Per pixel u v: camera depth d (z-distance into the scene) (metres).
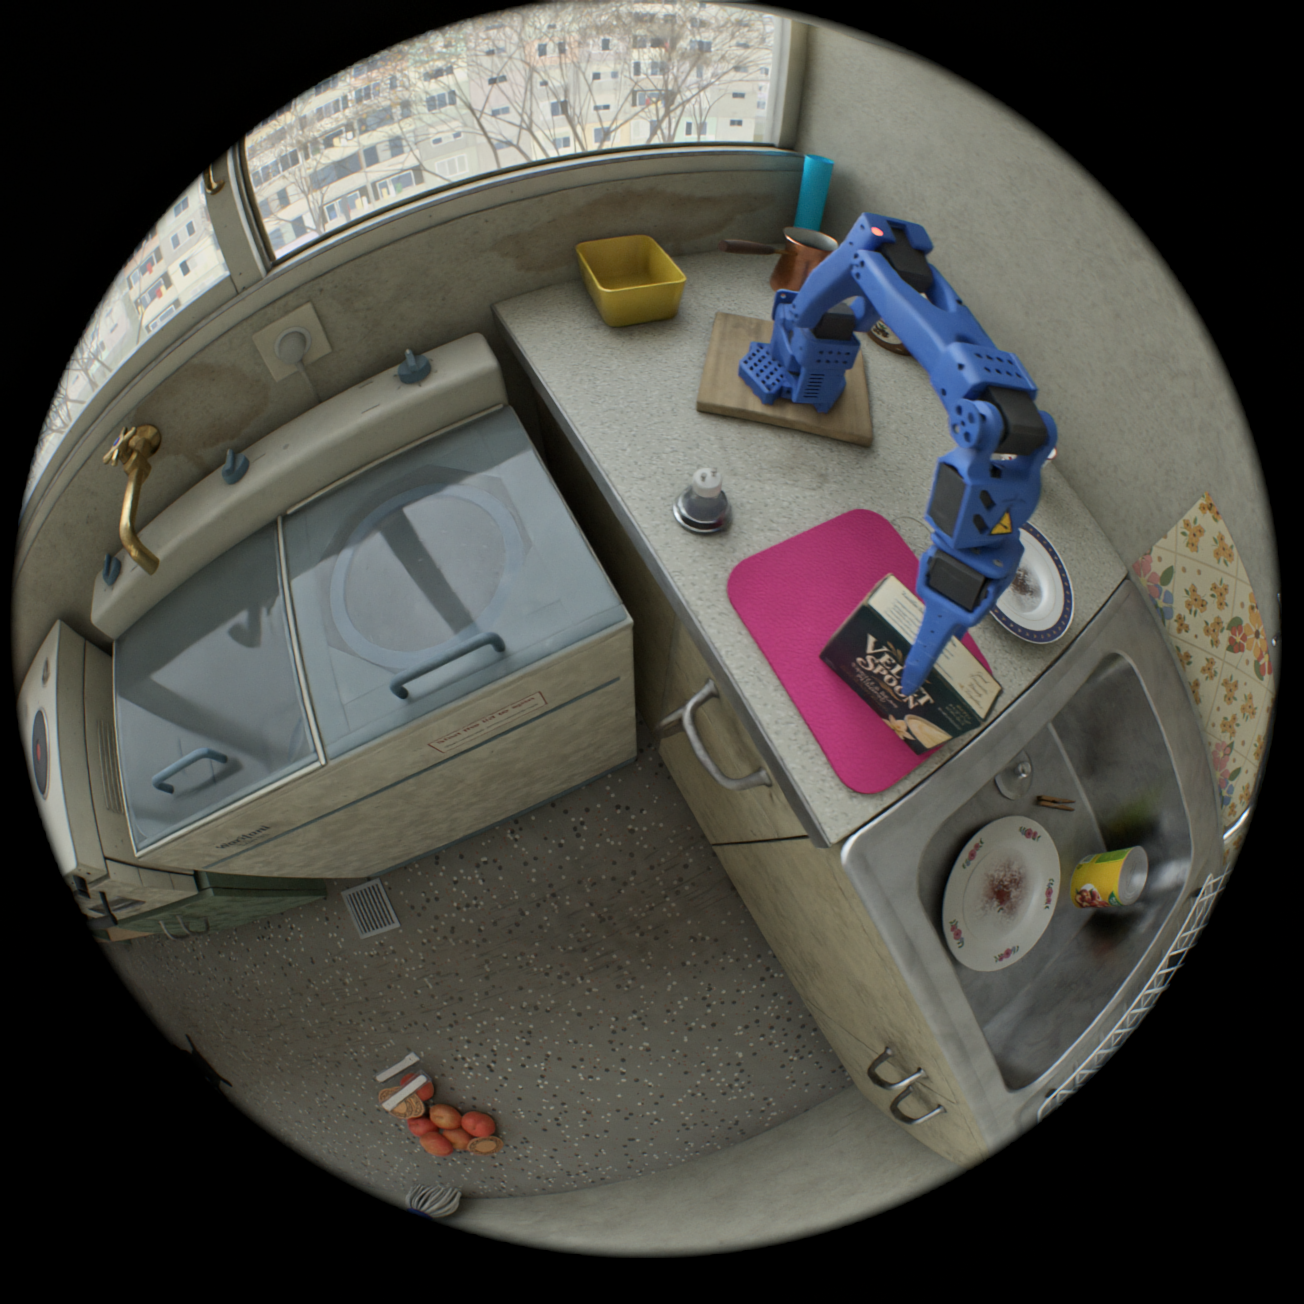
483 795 0.787
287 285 0.396
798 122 0.487
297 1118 0.658
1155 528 0.372
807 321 0.354
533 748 0.686
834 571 0.412
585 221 0.524
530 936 1.029
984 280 0.439
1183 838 0.312
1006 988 0.401
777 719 0.369
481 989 0.966
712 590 0.409
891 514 0.444
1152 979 0.211
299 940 0.967
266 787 0.410
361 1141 0.679
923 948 0.298
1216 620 0.301
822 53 0.315
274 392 0.500
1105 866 0.394
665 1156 0.765
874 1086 0.606
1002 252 0.385
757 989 0.979
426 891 1.059
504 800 0.892
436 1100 0.810
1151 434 0.326
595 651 0.501
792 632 0.390
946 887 0.447
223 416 0.472
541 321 0.554
